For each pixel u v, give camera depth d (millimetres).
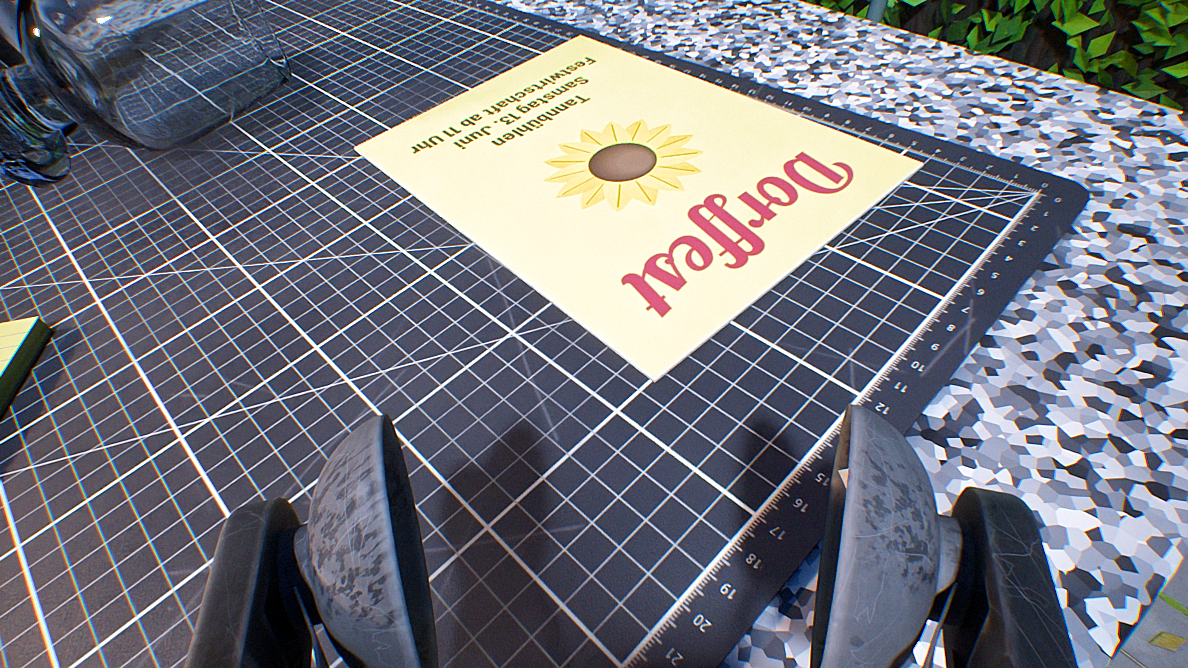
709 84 311
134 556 179
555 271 234
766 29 354
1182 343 185
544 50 365
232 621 71
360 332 228
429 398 204
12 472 205
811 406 184
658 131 289
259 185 305
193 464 198
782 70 321
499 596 158
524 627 153
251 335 235
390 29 416
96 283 269
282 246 269
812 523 161
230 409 211
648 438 184
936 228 227
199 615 72
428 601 108
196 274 264
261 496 187
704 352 202
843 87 303
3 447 213
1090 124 260
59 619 169
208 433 206
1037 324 196
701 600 152
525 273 235
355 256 258
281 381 217
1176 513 153
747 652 145
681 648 145
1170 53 842
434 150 302
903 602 73
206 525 183
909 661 140
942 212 232
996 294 203
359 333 228
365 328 229
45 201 322
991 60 303
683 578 156
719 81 316
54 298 266
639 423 187
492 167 286
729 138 278
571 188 267
